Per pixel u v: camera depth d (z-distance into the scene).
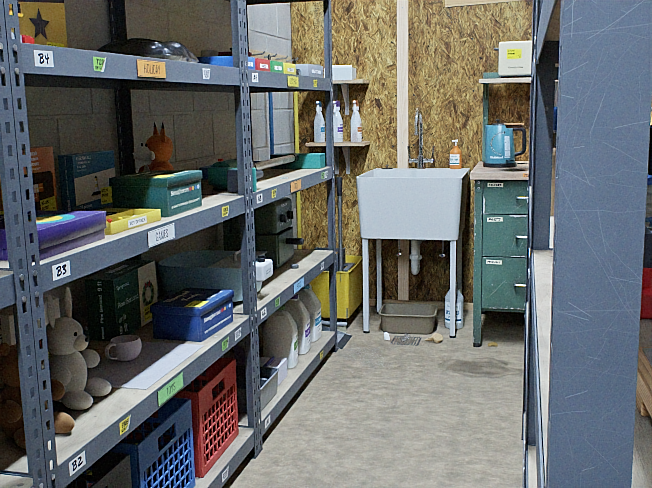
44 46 1.491
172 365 2.167
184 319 2.387
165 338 2.419
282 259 3.442
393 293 4.772
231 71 2.439
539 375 0.847
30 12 2.011
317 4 4.576
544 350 0.922
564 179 0.351
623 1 0.332
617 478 0.369
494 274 3.848
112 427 1.775
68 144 2.406
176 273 2.812
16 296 1.422
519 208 3.761
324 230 4.811
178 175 2.173
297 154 3.667
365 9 4.512
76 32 2.435
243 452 2.628
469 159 4.514
